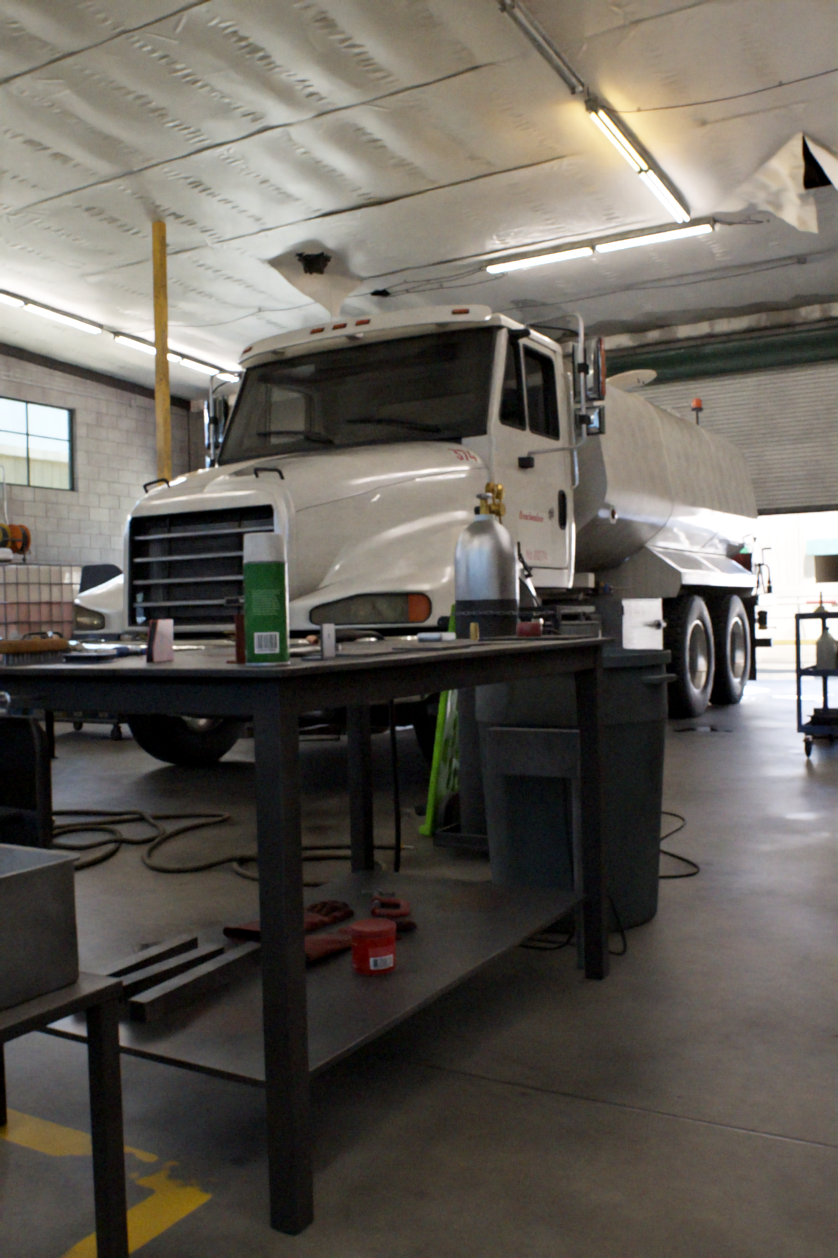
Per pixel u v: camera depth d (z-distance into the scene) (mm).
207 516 5862
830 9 7051
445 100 8276
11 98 8243
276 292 12622
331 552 5575
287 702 1644
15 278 12077
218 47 7562
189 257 11541
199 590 5793
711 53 7607
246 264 11737
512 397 7652
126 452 16572
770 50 7555
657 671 3232
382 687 1886
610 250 11300
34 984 1318
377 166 9404
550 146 9038
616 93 8155
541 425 7327
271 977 1645
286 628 1665
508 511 6497
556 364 7291
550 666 2513
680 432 9334
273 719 1631
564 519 7255
